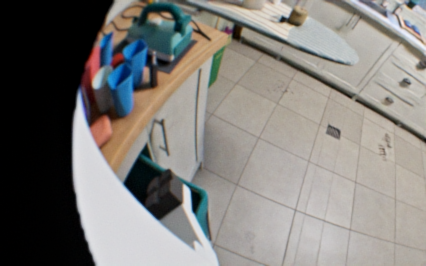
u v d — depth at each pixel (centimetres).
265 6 81.4
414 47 187.0
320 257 130.0
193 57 46.3
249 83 174.6
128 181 58.6
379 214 175.0
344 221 154.6
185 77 45.0
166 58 38.3
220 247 100.1
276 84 191.8
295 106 189.9
